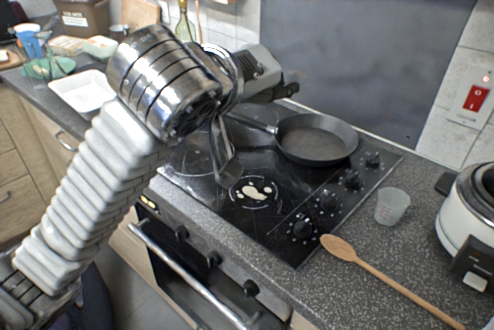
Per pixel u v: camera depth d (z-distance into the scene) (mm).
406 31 869
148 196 974
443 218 714
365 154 995
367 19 920
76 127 1103
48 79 1355
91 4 1562
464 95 843
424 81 898
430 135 957
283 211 825
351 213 823
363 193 874
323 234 773
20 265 383
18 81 1340
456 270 666
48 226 360
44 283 381
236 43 1282
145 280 1589
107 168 300
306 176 922
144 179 325
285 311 749
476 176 667
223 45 1330
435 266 719
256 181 906
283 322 791
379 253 743
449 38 815
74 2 1543
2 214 1686
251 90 362
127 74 254
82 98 1235
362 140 1047
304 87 1165
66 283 390
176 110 245
